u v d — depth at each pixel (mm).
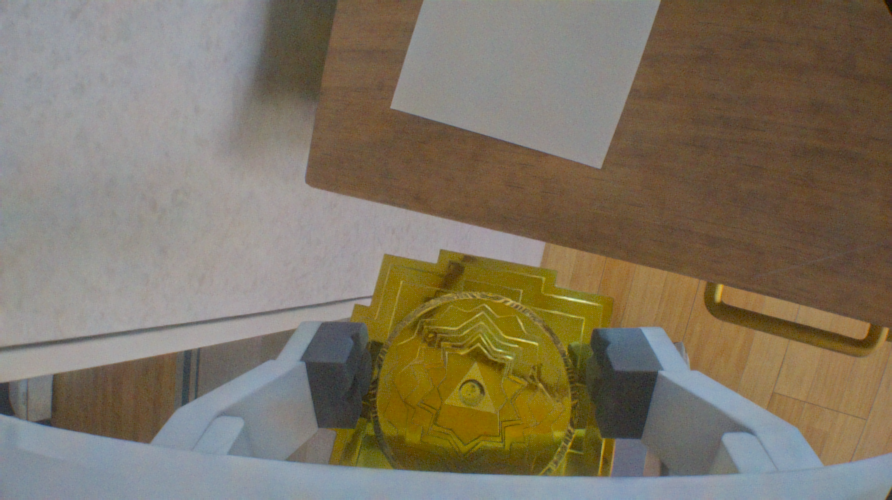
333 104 209
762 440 60
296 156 339
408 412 89
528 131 161
